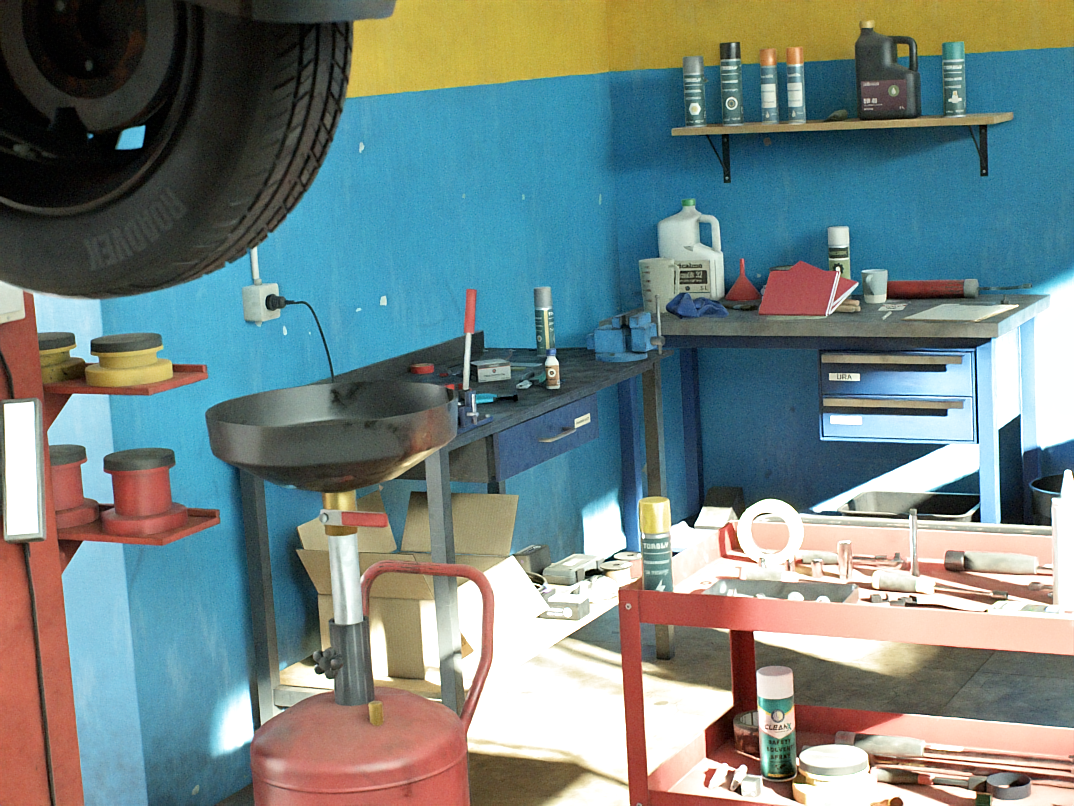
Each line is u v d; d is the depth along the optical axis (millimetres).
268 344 5187
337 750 3259
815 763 3526
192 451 4919
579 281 6729
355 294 5538
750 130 6477
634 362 5681
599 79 6827
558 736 5369
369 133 5583
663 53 6794
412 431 3176
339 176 5457
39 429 3285
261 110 2086
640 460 6502
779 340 6192
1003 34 6308
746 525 3763
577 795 4944
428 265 5874
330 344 5436
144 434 4757
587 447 6808
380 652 5063
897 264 6575
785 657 5920
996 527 3728
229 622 5066
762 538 3864
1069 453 6440
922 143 6473
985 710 5369
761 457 6889
